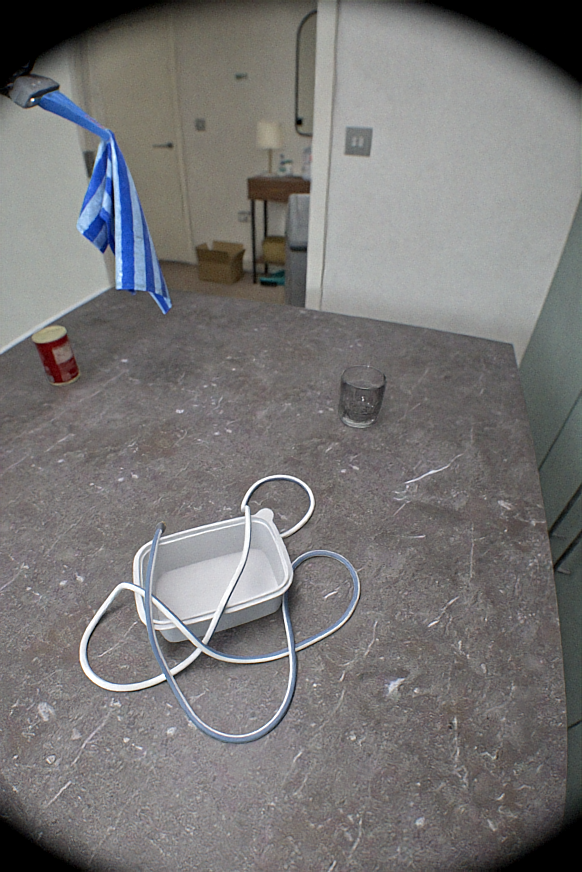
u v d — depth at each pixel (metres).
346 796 0.369
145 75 2.791
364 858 0.326
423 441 0.777
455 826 0.344
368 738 0.410
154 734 0.407
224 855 0.327
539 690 0.442
